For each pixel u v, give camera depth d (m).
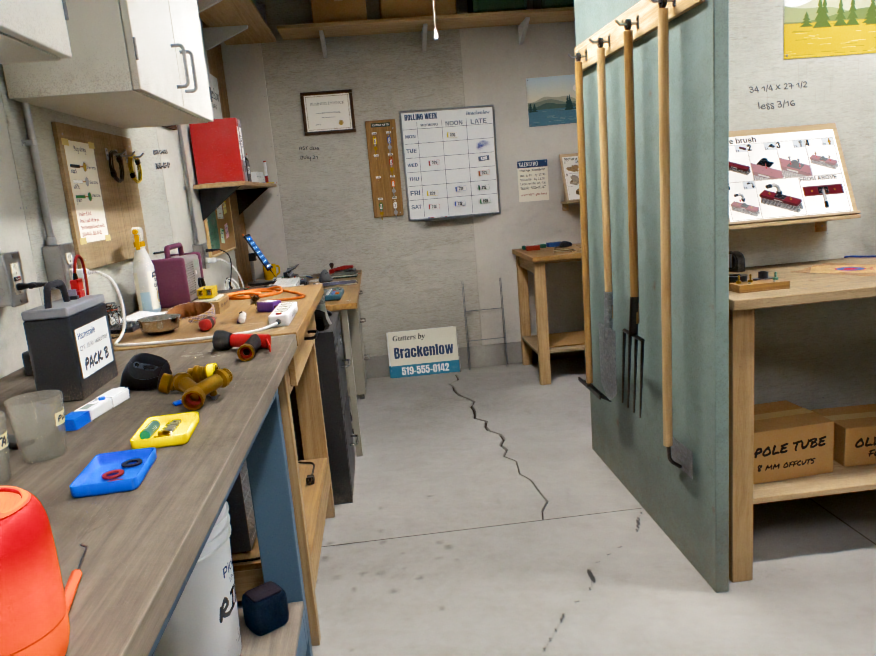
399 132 4.522
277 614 1.642
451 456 3.303
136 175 2.535
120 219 2.297
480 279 4.755
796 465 2.228
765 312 2.544
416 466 3.219
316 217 4.574
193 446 0.977
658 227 2.237
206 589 1.443
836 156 2.382
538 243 4.746
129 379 1.309
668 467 2.351
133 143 2.537
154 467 0.909
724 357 1.940
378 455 3.392
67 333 1.244
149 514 0.769
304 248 4.604
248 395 1.212
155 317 1.935
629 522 2.544
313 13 4.059
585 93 2.836
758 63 2.372
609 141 2.611
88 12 1.645
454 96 4.512
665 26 1.928
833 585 2.072
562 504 2.727
